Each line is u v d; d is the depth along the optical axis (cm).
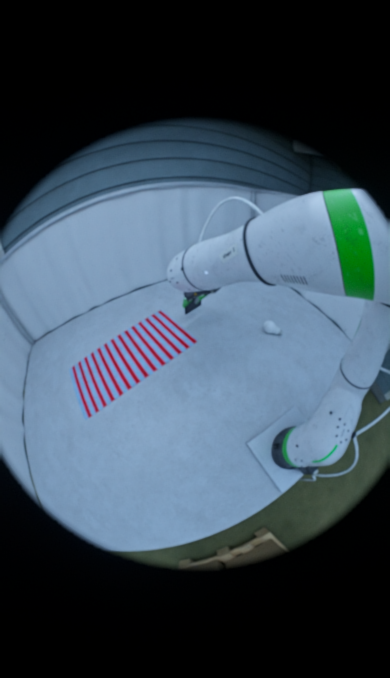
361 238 5.4
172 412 52.6
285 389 55.7
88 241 63.5
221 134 37.6
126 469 38.8
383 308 14.4
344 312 70.2
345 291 10.5
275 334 73.5
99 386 58.0
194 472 39.4
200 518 28.3
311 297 88.9
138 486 35.2
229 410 52.4
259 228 14.0
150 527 24.8
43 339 77.8
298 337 72.0
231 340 71.9
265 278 18.5
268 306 87.2
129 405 53.9
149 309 87.8
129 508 29.1
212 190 72.5
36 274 54.1
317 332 73.9
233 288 98.9
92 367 63.8
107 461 39.7
